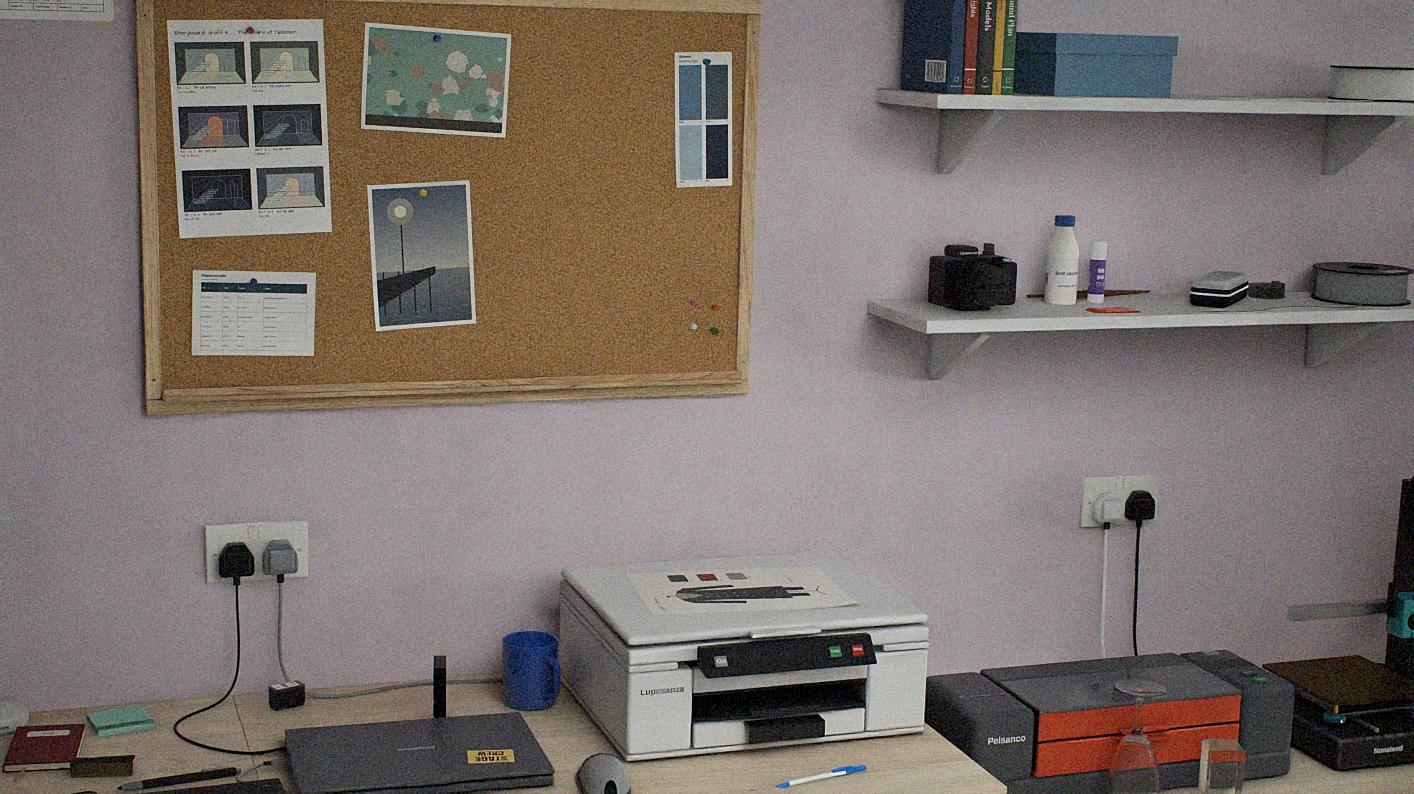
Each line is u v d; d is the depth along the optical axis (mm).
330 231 2781
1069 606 3319
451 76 2797
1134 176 3209
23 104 2628
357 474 2871
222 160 2714
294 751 2569
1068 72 2928
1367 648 3546
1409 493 3137
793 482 3107
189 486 2794
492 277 2872
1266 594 3450
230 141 2713
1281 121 3282
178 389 2721
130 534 2779
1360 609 3121
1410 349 3455
